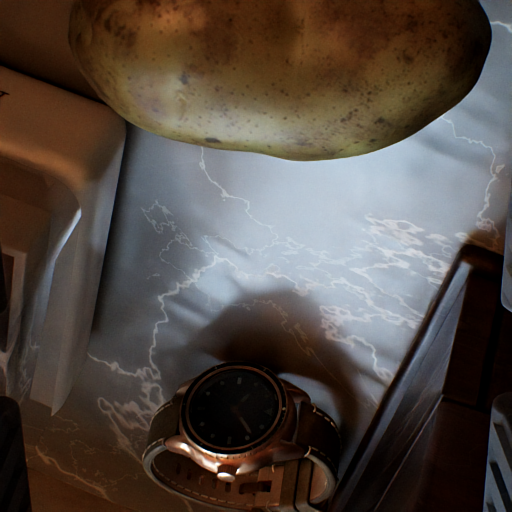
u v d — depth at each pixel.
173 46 0.265
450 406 0.305
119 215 0.381
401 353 0.387
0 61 0.348
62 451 0.500
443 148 0.321
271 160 0.343
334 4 0.258
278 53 0.262
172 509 0.507
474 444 0.299
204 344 0.416
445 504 0.285
